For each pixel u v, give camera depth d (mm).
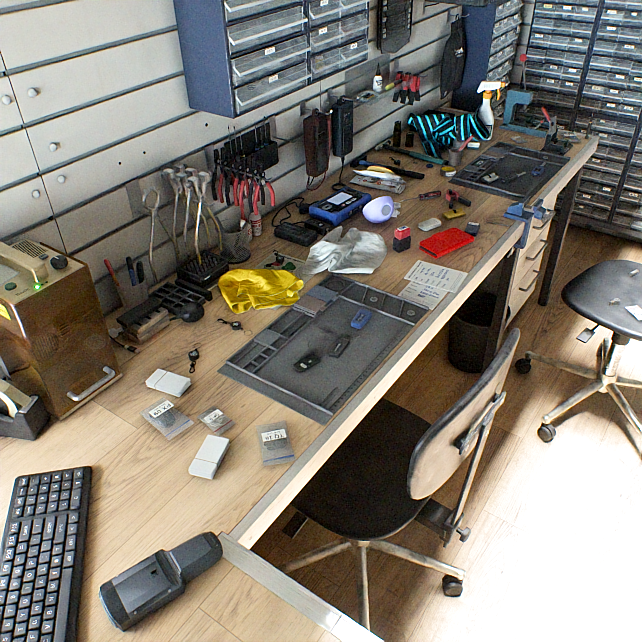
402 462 1537
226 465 1145
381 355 1383
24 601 918
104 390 1313
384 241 1794
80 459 1163
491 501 2028
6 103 1134
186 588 954
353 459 1549
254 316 1514
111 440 1199
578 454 2178
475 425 1209
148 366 1372
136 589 921
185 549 972
